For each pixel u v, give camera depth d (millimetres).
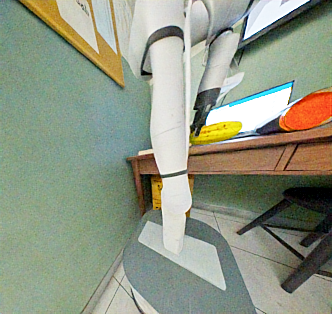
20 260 229
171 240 346
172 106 172
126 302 441
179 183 231
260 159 275
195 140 374
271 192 637
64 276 322
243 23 438
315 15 375
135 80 606
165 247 387
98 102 383
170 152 205
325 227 434
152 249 404
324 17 368
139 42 159
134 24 151
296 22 398
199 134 350
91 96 354
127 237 681
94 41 330
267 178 623
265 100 434
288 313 348
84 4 293
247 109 472
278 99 411
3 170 198
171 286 288
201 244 382
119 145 520
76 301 369
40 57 231
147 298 272
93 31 324
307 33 395
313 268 339
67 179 306
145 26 137
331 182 496
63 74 274
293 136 212
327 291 378
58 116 272
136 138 678
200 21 185
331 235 311
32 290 253
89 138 361
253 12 414
